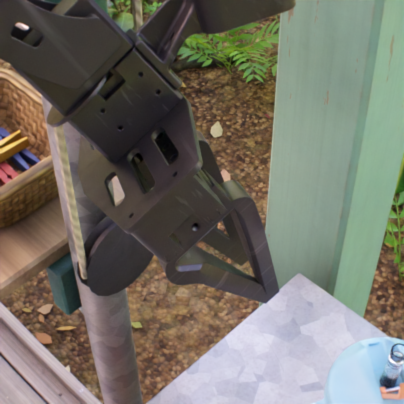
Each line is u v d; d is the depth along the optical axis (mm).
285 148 649
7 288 613
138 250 598
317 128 606
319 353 616
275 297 657
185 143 323
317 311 646
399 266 1938
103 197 343
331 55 550
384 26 511
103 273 578
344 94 562
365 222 683
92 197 352
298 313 645
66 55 319
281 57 591
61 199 566
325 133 602
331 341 624
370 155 610
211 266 365
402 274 2026
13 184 603
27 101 700
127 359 719
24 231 647
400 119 620
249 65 2561
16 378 1583
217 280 369
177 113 349
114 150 356
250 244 365
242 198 348
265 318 641
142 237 310
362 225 681
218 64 2670
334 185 628
